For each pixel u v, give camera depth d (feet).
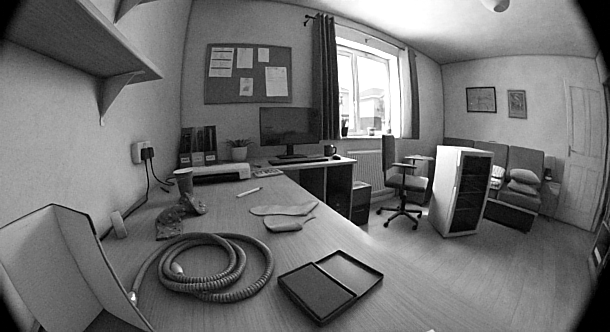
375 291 0.752
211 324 0.553
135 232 1.159
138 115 2.065
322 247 1.194
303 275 0.872
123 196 1.583
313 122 5.399
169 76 3.367
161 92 2.981
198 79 4.628
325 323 0.584
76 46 0.412
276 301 0.736
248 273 0.931
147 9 1.556
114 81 1.149
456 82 8.012
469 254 3.320
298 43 5.499
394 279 0.809
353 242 1.226
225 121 5.165
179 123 4.537
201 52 4.476
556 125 2.321
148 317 0.473
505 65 4.549
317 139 5.533
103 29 0.460
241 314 0.639
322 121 5.591
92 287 0.340
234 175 2.861
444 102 9.194
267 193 2.332
